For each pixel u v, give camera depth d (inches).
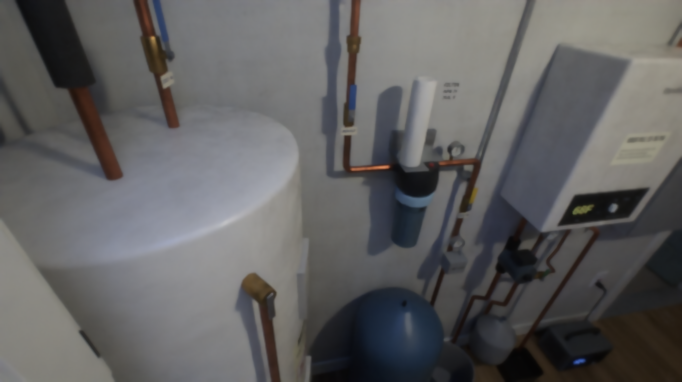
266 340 20.86
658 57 30.33
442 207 47.76
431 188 37.15
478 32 33.96
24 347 8.95
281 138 24.10
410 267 54.36
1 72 24.19
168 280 15.63
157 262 14.80
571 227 41.76
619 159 36.21
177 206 16.48
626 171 37.67
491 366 70.59
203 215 16.08
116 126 24.69
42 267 13.42
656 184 40.31
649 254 67.63
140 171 19.24
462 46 34.46
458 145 37.72
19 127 25.49
